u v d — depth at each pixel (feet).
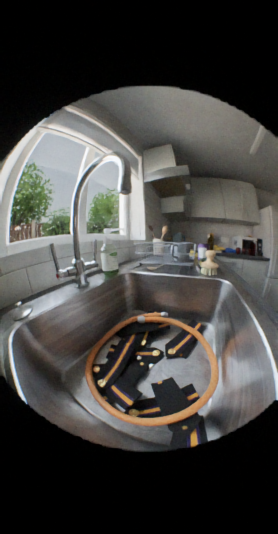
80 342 0.636
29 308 0.357
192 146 1.852
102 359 0.623
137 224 2.919
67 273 0.715
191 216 4.474
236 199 3.172
